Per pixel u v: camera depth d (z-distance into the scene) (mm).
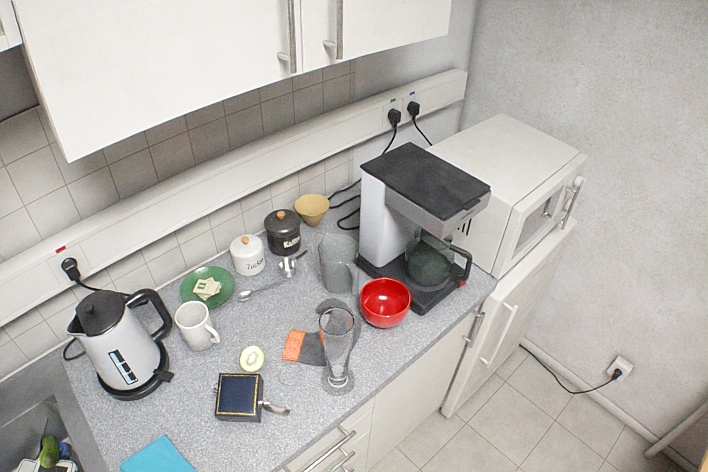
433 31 856
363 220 1077
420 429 1766
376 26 745
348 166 1408
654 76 1069
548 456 1652
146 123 555
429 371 1266
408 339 1026
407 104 1354
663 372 1478
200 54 554
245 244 1132
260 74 642
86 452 775
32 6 365
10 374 885
